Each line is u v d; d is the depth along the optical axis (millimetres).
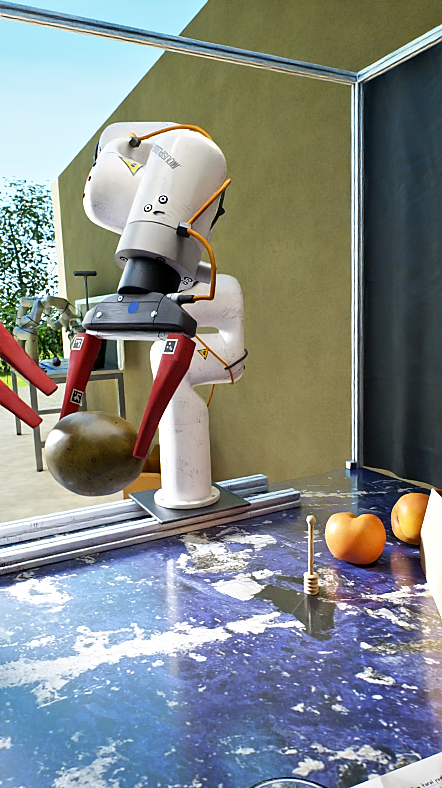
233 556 904
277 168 2478
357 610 730
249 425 2934
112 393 5240
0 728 543
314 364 2374
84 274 4151
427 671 604
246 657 640
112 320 500
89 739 525
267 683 594
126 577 845
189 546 949
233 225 2880
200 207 503
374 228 1285
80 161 5458
